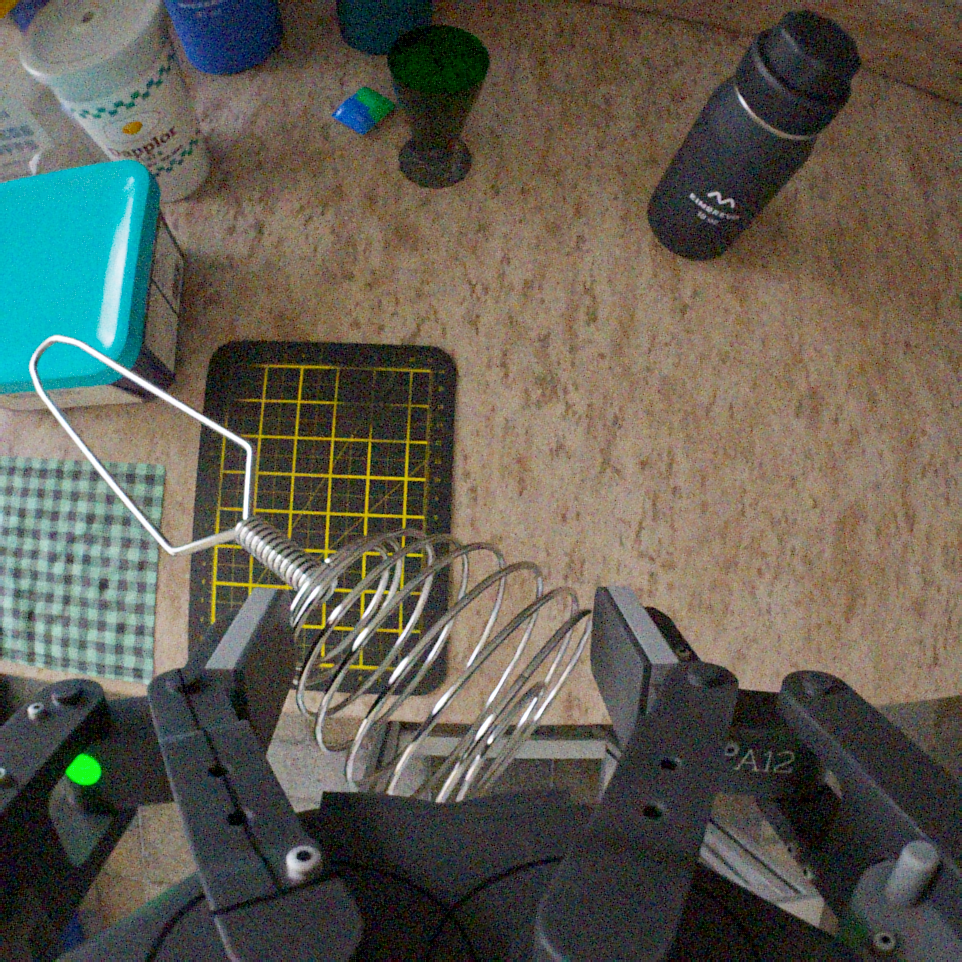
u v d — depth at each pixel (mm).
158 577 417
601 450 457
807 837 86
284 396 440
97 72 291
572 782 1296
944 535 474
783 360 481
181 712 87
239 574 420
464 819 71
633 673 112
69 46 320
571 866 54
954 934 52
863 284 500
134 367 360
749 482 464
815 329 488
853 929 60
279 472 433
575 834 68
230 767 69
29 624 401
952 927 52
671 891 50
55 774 73
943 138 543
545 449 453
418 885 60
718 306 482
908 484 477
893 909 58
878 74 547
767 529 460
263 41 459
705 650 443
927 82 535
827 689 92
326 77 484
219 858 55
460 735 1178
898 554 468
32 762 70
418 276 464
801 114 304
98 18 320
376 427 443
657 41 520
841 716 87
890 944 52
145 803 89
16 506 412
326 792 76
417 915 56
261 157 468
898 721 1377
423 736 117
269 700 117
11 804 62
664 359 471
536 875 62
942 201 528
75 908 70
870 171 522
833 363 485
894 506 473
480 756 128
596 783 1300
